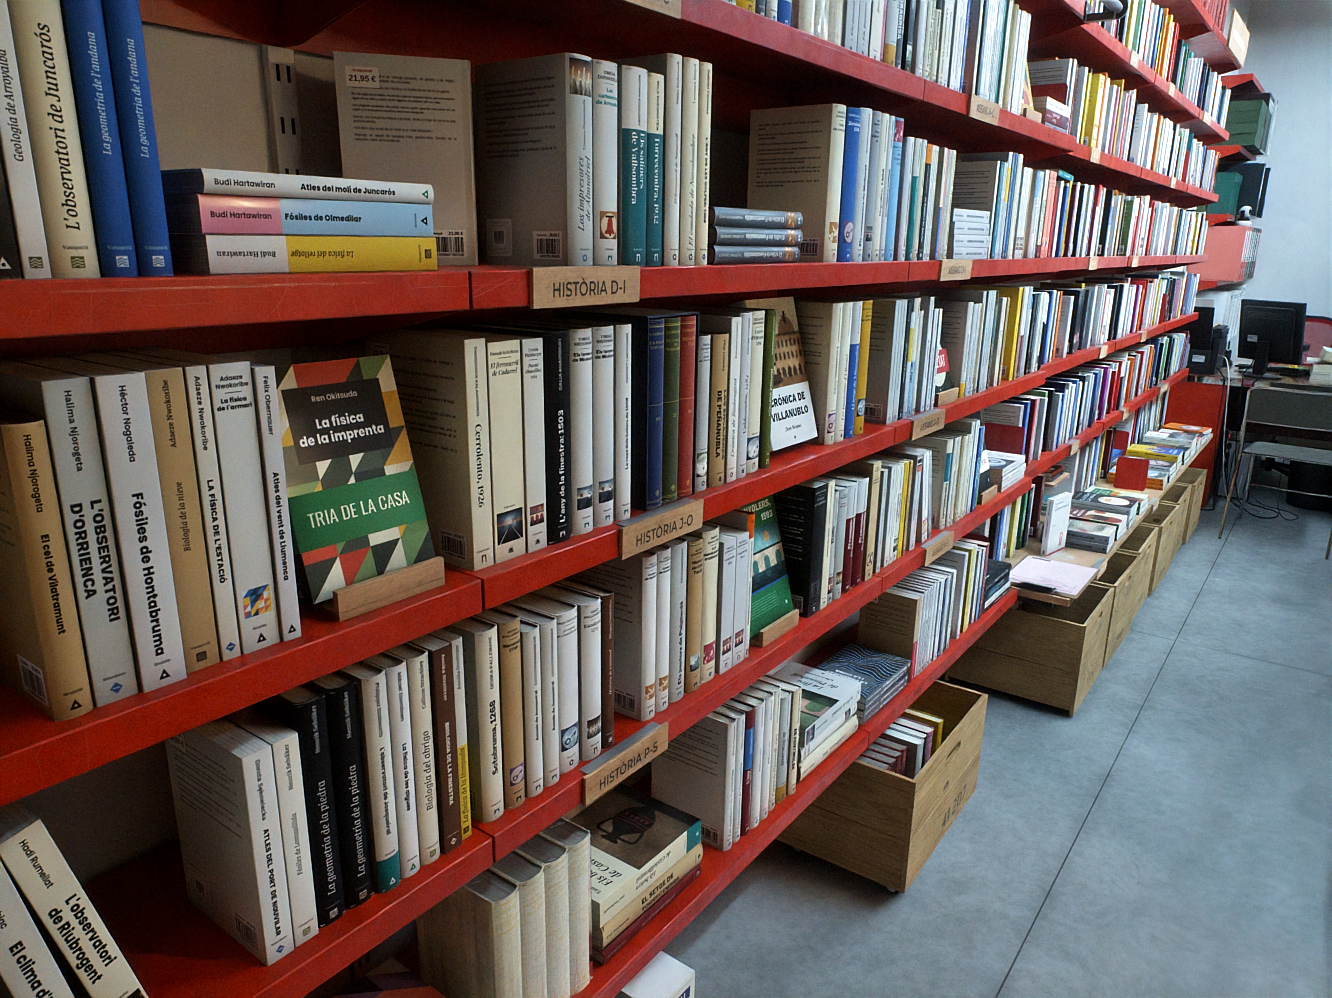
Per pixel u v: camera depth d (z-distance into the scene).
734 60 1.414
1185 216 4.226
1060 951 1.941
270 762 0.788
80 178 0.597
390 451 0.888
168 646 0.693
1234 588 4.034
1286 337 4.903
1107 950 1.946
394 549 0.883
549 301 0.922
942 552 2.058
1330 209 6.117
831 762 1.787
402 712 0.894
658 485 1.170
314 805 0.836
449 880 0.961
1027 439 2.716
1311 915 2.057
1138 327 3.768
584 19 1.166
